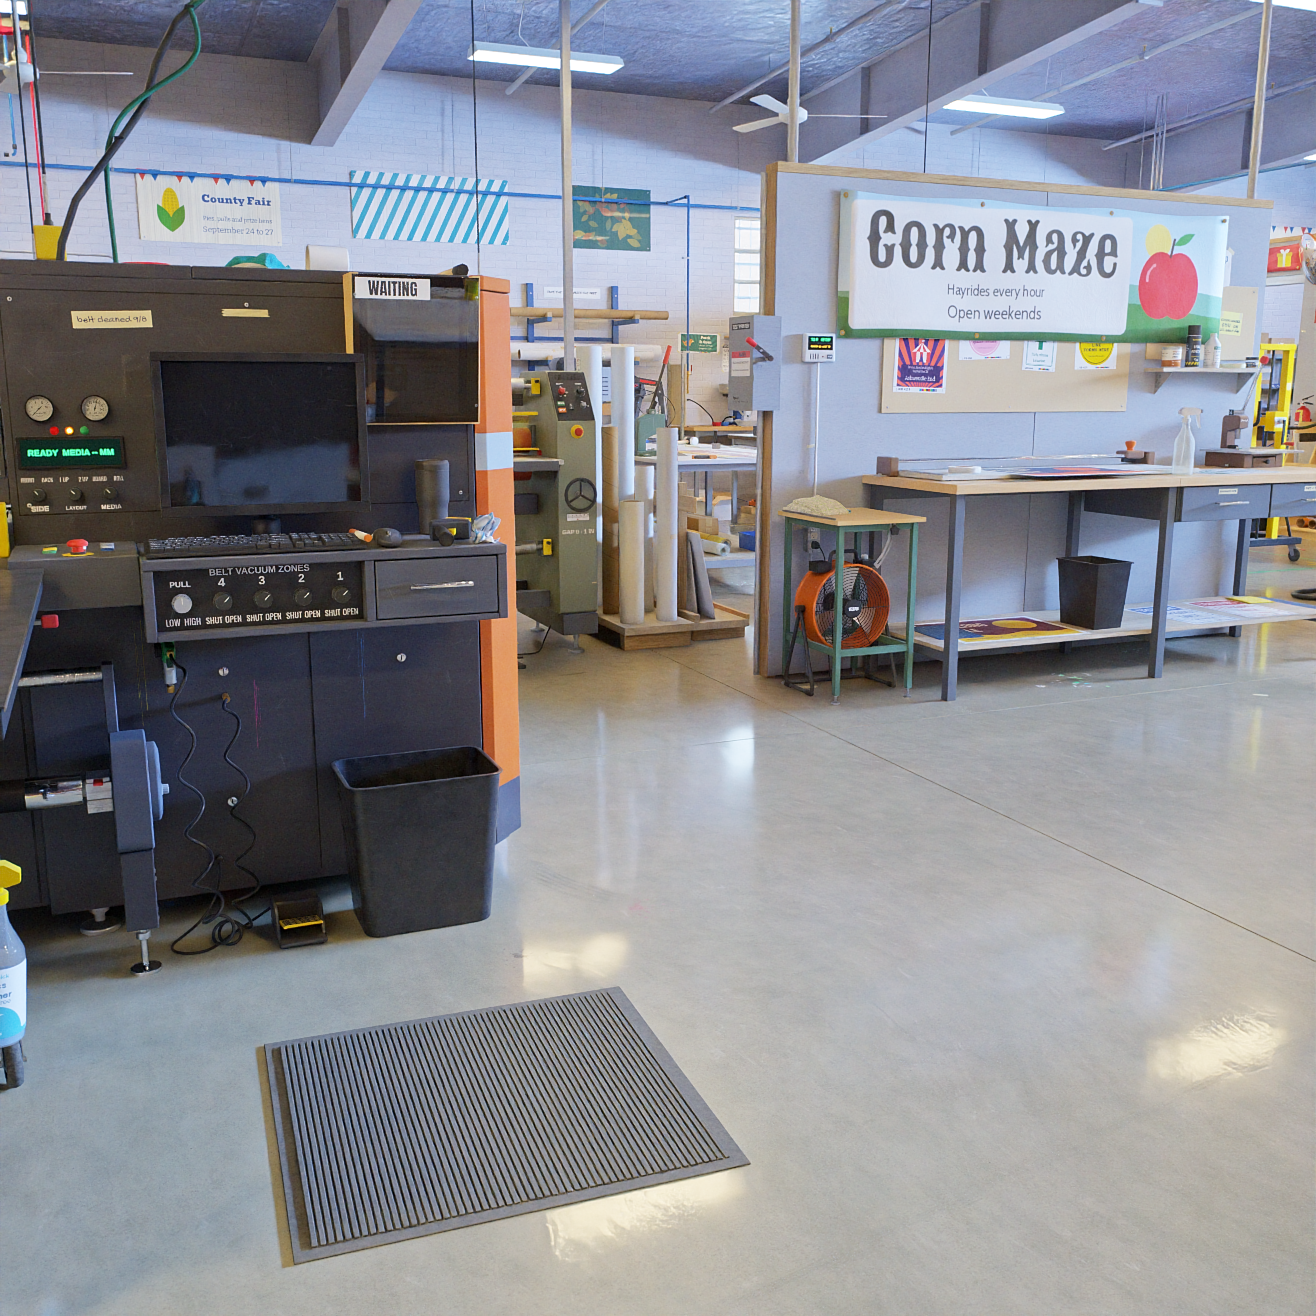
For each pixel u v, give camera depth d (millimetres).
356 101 10556
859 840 3732
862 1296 1855
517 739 3475
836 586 5232
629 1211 2046
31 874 2996
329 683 3158
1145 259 6194
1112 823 3881
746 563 8024
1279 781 4300
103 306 2812
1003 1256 1941
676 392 13111
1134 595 6580
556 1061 2487
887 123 11721
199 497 2836
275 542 2763
